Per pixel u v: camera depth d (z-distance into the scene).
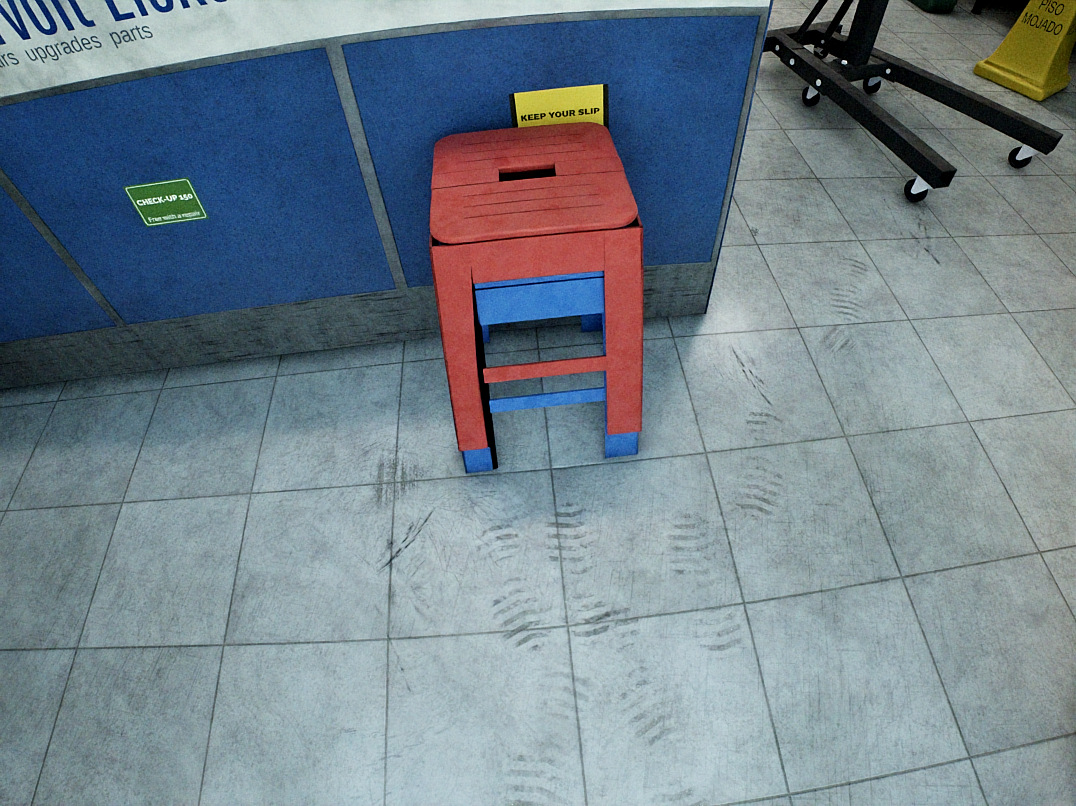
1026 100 1.984
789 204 1.579
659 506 1.058
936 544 0.979
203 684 0.888
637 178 1.025
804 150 1.752
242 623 0.950
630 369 0.931
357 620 0.952
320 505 1.084
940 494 1.037
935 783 0.758
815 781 0.775
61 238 0.982
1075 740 0.771
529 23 0.788
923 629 0.893
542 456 1.130
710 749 0.813
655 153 0.985
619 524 1.041
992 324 1.289
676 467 1.103
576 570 0.994
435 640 0.930
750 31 0.816
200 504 1.091
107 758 0.817
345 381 1.259
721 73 0.870
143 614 0.959
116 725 0.847
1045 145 1.570
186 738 0.837
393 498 1.088
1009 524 0.991
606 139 0.840
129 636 0.935
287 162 0.929
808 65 1.831
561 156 0.814
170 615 0.958
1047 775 0.748
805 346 1.266
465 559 1.013
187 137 0.866
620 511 1.056
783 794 0.769
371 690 0.883
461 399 0.944
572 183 0.772
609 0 0.771
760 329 1.300
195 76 0.790
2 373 1.255
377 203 1.016
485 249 0.731
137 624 0.948
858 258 1.438
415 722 0.853
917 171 1.509
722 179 1.037
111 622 0.950
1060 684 0.821
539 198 0.752
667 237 1.141
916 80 1.804
